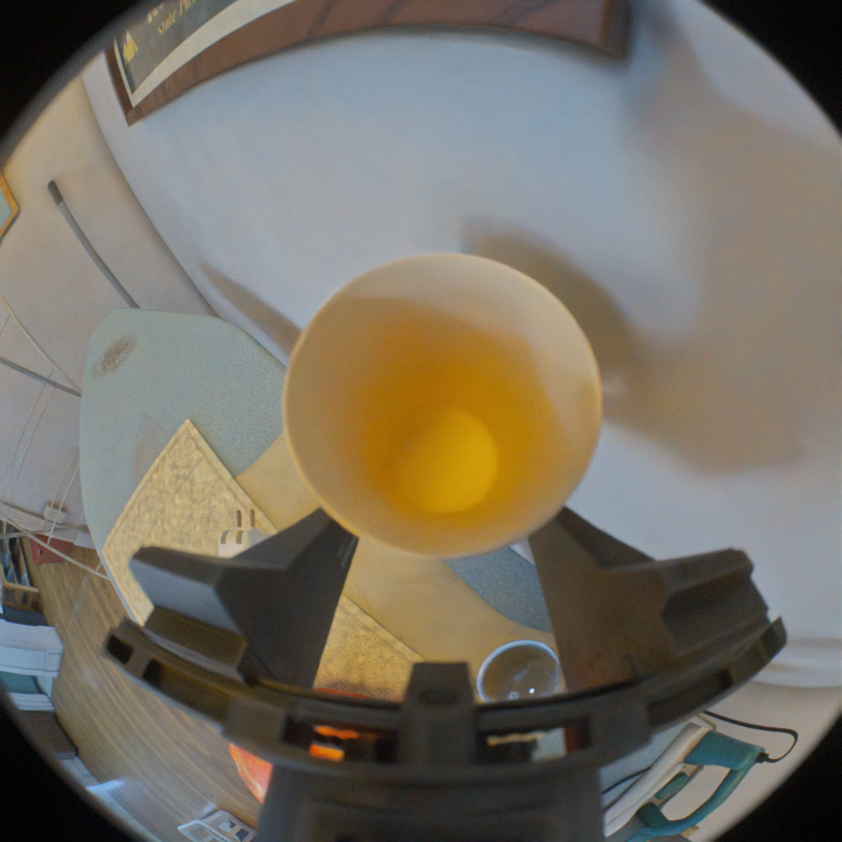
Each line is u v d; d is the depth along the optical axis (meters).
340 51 0.060
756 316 0.055
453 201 0.106
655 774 0.140
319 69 0.071
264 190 0.177
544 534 0.099
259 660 0.055
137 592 0.254
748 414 0.077
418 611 0.259
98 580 1.015
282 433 0.321
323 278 0.237
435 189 0.106
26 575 0.839
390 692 0.228
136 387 0.356
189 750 0.700
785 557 0.088
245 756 0.129
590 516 0.244
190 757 0.677
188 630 0.051
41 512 0.678
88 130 0.225
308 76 0.076
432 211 0.117
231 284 0.501
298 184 0.151
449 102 0.068
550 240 0.094
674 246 0.064
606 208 0.071
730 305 0.061
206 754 0.711
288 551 0.077
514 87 0.054
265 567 0.062
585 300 0.104
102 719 0.611
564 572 0.084
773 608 0.113
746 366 0.068
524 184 0.082
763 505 0.091
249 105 0.104
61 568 1.005
